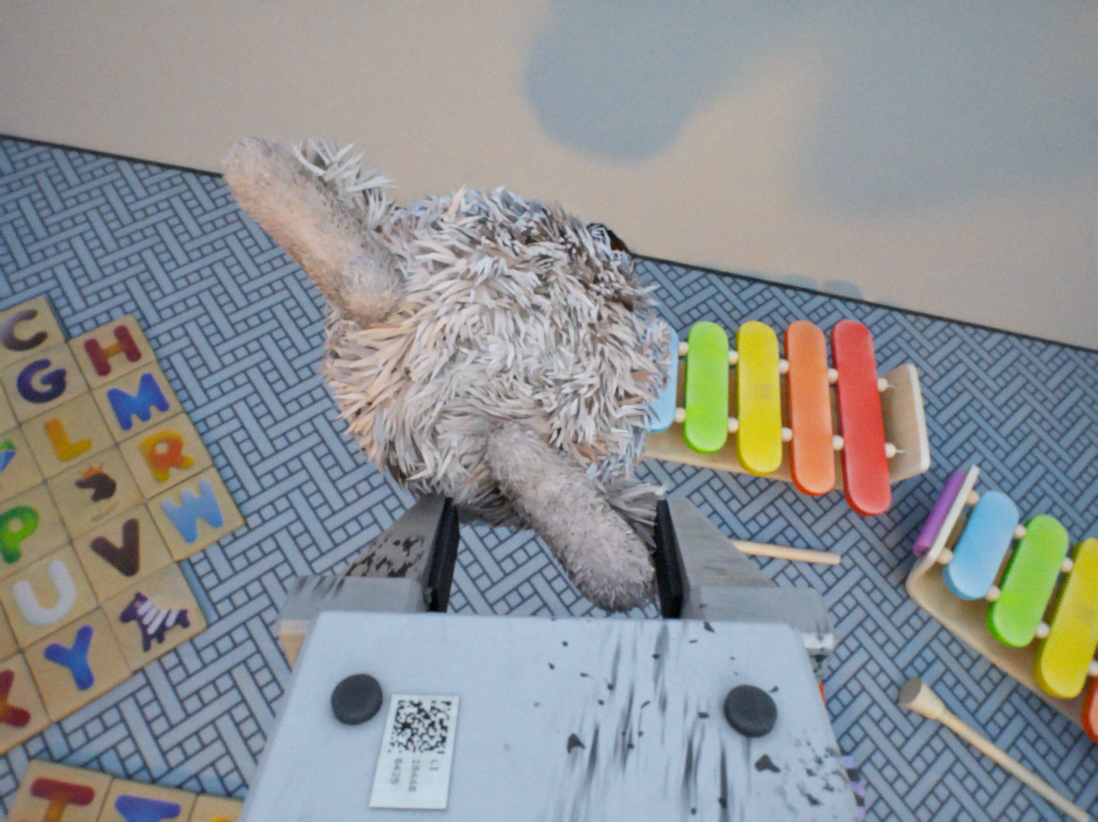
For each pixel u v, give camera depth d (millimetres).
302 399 553
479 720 78
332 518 513
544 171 588
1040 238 572
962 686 517
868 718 497
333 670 84
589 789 72
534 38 477
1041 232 566
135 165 637
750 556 543
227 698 449
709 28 452
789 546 551
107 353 542
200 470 509
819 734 77
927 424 623
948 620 532
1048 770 496
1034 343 686
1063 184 519
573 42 476
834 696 502
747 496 566
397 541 128
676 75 488
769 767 73
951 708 508
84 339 543
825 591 538
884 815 469
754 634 88
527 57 492
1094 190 519
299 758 74
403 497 527
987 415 637
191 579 480
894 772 482
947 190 543
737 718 76
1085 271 598
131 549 478
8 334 537
